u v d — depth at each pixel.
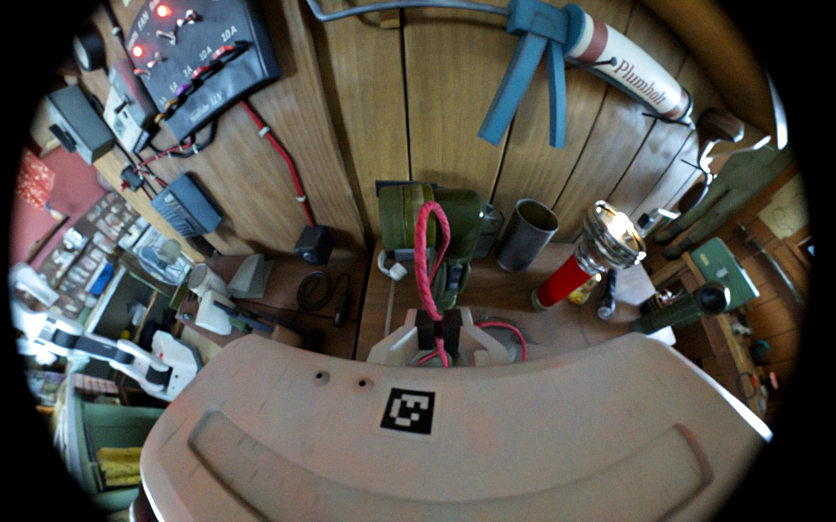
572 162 0.189
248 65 0.075
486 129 0.134
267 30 0.061
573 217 0.276
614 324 0.206
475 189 0.263
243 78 0.084
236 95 0.096
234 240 0.374
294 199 0.269
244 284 0.338
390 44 0.108
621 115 0.102
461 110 0.168
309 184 0.245
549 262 0.304
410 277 0.303
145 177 0.144
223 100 0.094
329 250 0.341
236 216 0.297
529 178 0.231
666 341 0.141
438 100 0.161
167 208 0.180
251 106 0.129
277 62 0.094
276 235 0.352
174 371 0.495
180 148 0.130
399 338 0.075
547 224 0.244
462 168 0.236
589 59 0.056
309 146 0.193
